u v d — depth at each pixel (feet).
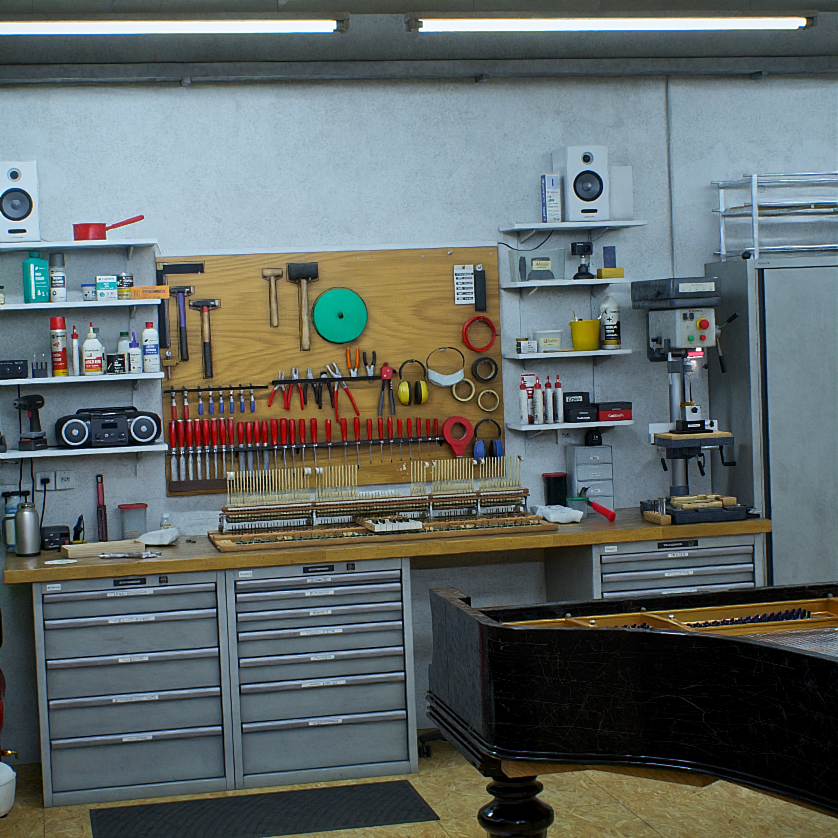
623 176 25.455
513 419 25.871
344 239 25.248
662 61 25.654
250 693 22.873
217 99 24.796
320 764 23.102
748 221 26.481
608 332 25.442
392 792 22.326
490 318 25.668
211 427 24.807
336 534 24.041
